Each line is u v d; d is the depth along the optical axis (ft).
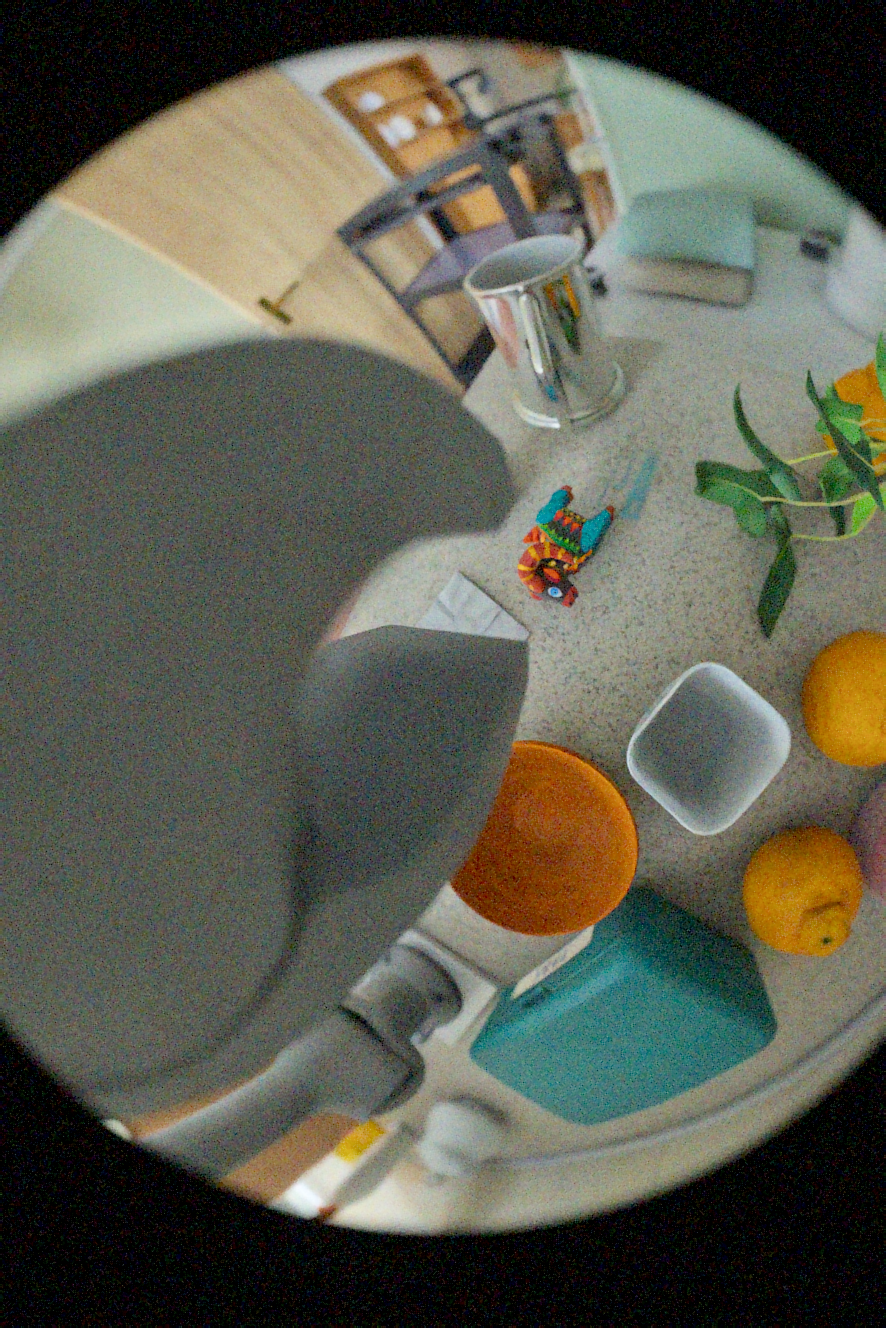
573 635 0.654
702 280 0.520
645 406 0.608
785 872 0.251
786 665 0.410
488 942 0.616
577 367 0.537
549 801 0.599
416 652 0.292
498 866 0.582
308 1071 0.273
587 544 0.576
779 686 0.413
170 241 0.959
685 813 0.362
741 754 0.383
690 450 0.546
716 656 0.492
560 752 0.472
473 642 0.305
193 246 1.145
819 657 0.322
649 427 0.601
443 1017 0.542
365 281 2.574
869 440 0.179
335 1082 0.265
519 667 0.246
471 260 2.286
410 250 2.581
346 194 1.578
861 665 0.229
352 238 2.066
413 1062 0.352
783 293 0.397
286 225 1.540
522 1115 0.357
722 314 0.558
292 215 1.483
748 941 0.315
